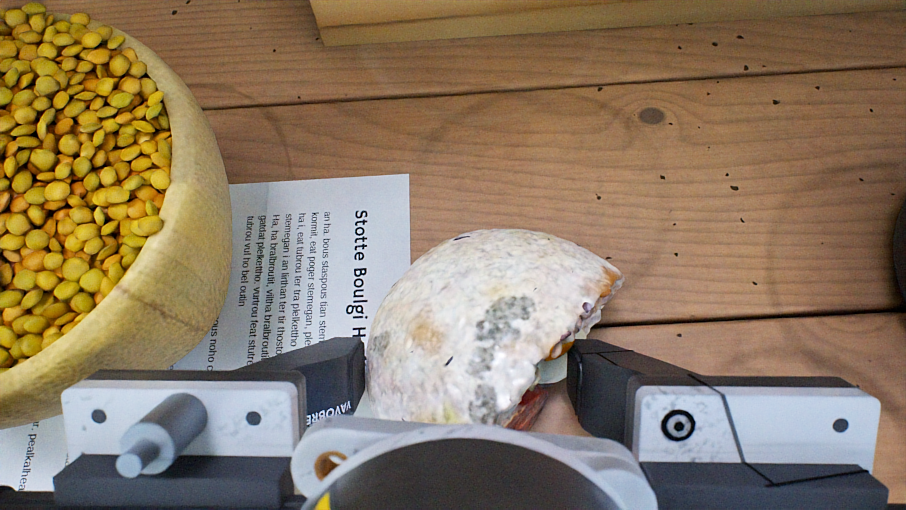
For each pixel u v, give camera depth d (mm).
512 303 164
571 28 268
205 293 171
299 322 221
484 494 65
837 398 104
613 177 239
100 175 150
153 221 143
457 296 168
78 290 141
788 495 99
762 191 234
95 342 137
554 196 237
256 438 108
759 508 99
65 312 141
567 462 79
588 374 159
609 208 234
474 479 68
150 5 286
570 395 175
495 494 66
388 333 174
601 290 169
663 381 111
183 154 153
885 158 237
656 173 239
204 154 159
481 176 242
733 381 111
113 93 159
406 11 250
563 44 267
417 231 234
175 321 159
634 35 267
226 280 201
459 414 155
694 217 231
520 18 260
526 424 191
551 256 176
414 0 245
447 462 72
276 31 277
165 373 114
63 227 144
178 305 155
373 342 179
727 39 264
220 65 270
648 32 267
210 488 101
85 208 147
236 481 100
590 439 92
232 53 273
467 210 236
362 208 238
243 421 107
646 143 245
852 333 211
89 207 149
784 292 218
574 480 75
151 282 143
